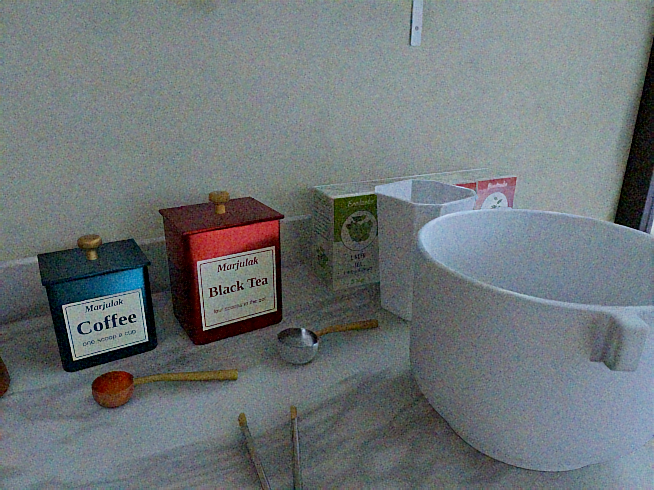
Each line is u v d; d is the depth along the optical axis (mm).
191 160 615
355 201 608
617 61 958
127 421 404
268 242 516
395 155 766
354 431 396
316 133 688
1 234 538
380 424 404
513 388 307
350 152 724
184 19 560
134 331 484
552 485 345
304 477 352
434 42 735
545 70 868
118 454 370
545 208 990
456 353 330
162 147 593
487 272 474
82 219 574
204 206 542
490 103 828
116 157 571
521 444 318
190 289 488
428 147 793
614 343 267
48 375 462
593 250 434
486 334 308
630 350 263
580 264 445
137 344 490
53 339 521
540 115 898
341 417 412
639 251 399
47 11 495
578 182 1017
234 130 630
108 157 567
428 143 790
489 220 456
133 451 373
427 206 502
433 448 379
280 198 692
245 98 623
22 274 543
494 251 468
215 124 615
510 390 309
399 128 754
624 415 301
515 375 304
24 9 485
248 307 527
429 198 608
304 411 419
